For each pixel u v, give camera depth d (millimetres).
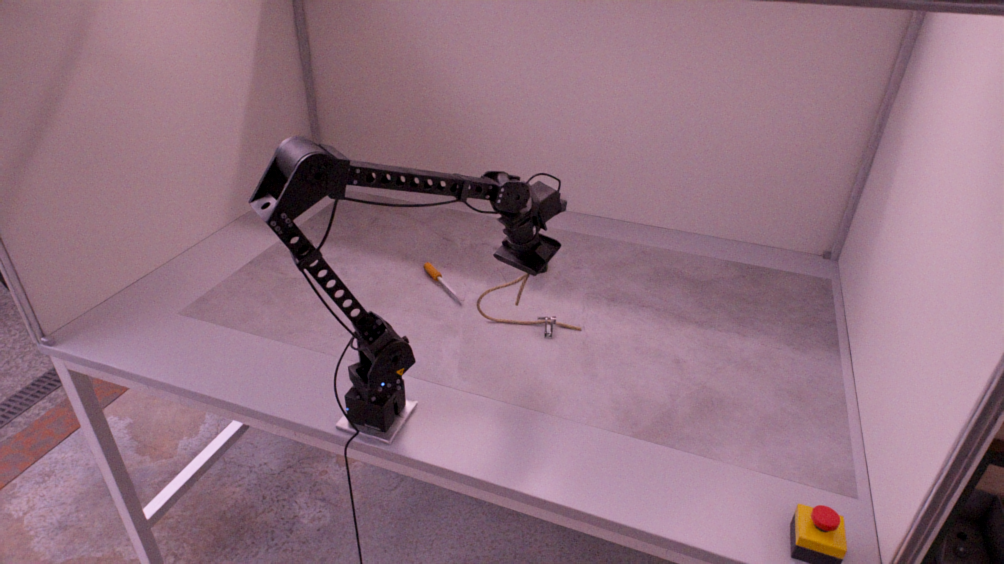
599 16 1758
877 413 1210
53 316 1492
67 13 1385
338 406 1310
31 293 1433
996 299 839
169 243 1765
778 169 1793
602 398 1344
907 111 1458
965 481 826
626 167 1943
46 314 1475
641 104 1835
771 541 1066
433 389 1358
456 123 2068
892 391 1154
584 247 1883
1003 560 1683
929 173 1212
